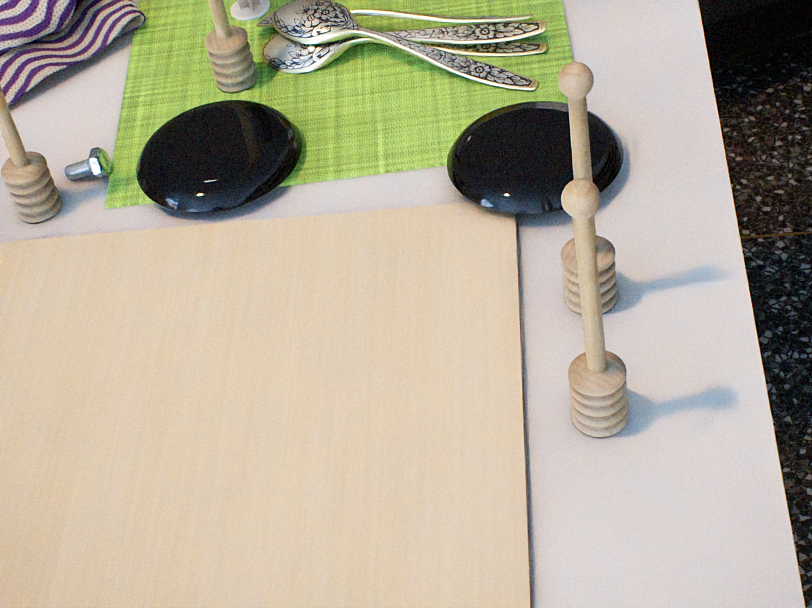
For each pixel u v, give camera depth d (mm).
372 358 575
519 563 500
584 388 522
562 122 646
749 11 1816
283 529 523
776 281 1664
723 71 1942
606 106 672
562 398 554
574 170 541
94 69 746
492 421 545
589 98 678
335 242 625
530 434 544
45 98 733
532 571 502
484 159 634
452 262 607
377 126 680
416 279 603
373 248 619
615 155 630
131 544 527
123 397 578
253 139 667
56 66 738
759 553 495
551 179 619
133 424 567
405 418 551
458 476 529
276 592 504
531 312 587
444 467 533
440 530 514
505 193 618
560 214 625
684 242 604
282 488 536
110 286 624
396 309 592
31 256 644
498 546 506
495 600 491
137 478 548
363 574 505
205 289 615
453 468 532
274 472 541
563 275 580
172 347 594
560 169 623
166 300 613
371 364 573
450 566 503
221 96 713
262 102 705
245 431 557
